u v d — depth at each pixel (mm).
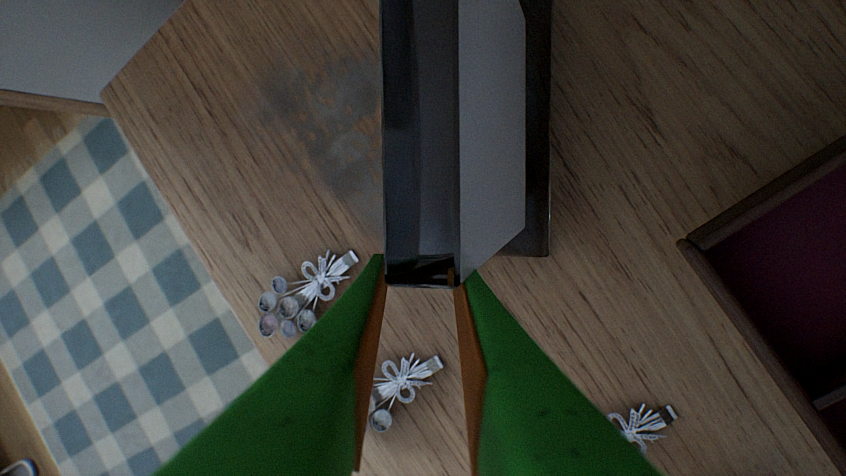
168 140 363
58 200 1529
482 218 157
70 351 1578
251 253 352
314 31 322
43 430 1651
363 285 128
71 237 1528
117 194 1461
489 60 165
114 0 406
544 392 79
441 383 322
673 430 285
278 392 76
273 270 348
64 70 439
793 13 249
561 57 282
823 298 218
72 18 397
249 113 342
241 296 358
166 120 361
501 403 77
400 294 324
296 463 61
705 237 209
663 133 271
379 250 325
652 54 269
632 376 288
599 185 283
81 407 1589
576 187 287
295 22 326
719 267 228
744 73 258
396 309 325
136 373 1509
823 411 222
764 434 272
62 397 1610
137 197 1441
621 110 276
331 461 66
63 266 1550
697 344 277
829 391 202
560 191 290
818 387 208
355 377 88
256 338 358
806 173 197
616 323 288
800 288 220
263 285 352
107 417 1561
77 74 452
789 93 253
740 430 275
